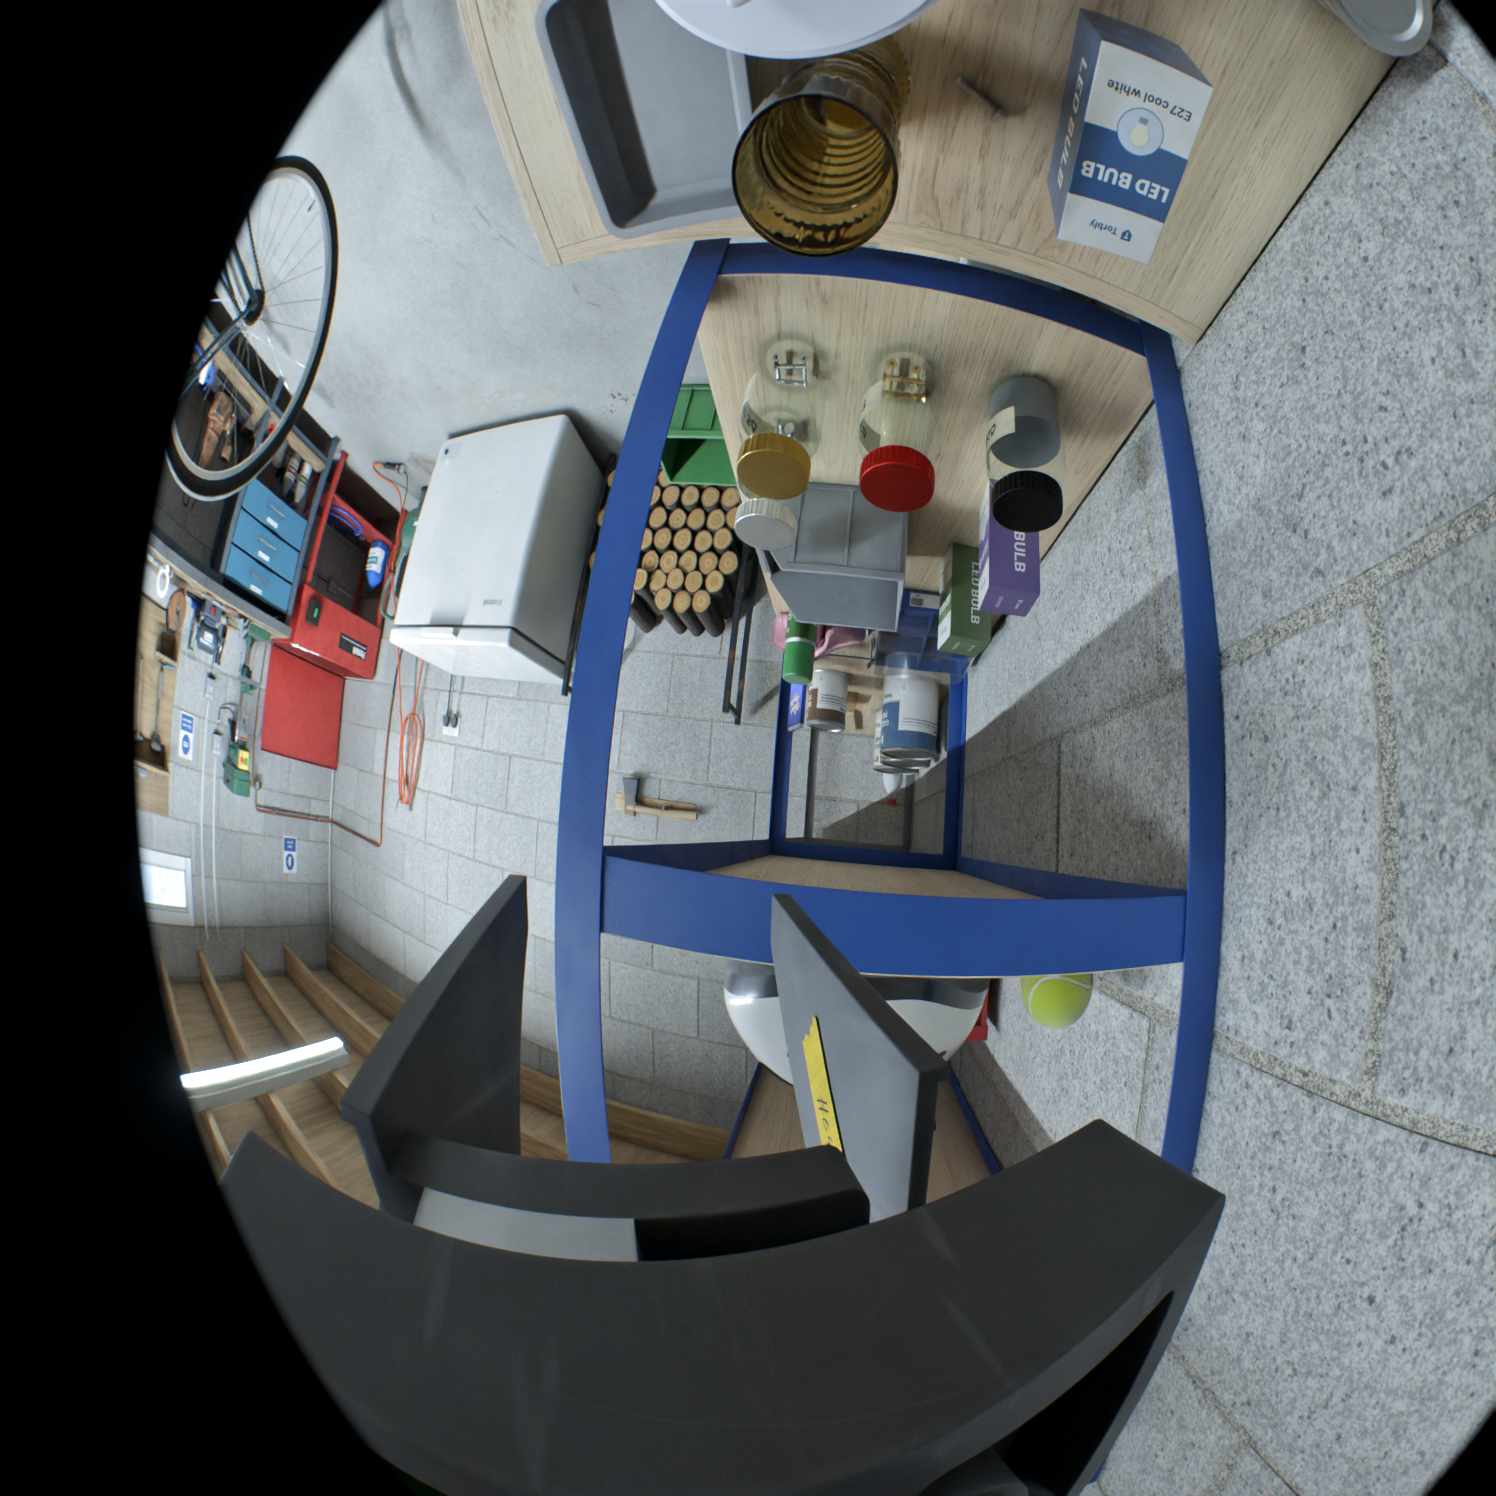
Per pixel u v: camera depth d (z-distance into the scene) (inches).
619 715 77.89
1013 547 21.46
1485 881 4.03
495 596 54.10
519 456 57.00
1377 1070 5.79
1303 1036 8.11
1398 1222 3.81
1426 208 3.05
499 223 28.10
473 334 40.27
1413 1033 5.06
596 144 6.70
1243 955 10.72
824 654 42.73
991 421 16.38
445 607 52.29
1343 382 7.17
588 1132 8.70
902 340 15.09
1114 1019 16.77
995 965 10.82
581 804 9.80
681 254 41.19
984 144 8.60
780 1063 14.64
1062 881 22.49
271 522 24.79
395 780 66.75
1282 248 8.10
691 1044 72.68
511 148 5.73
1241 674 11.78
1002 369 15.91
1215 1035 11.32
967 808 43.58
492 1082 2.00
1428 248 3.49
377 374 35.24
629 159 7.73
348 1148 21.73
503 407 55.35
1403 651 6.37
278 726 38.69
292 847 43.55
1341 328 6.83
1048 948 11.04
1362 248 5.40
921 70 6.89
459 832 69.15
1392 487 6.27
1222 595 12.61
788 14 2.88
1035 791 27.53
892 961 10.52
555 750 75.07
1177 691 14.90
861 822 81.86
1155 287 11.48
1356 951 7.07
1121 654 18.82
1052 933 11.10
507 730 73.70
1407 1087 4.84
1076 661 23.15
